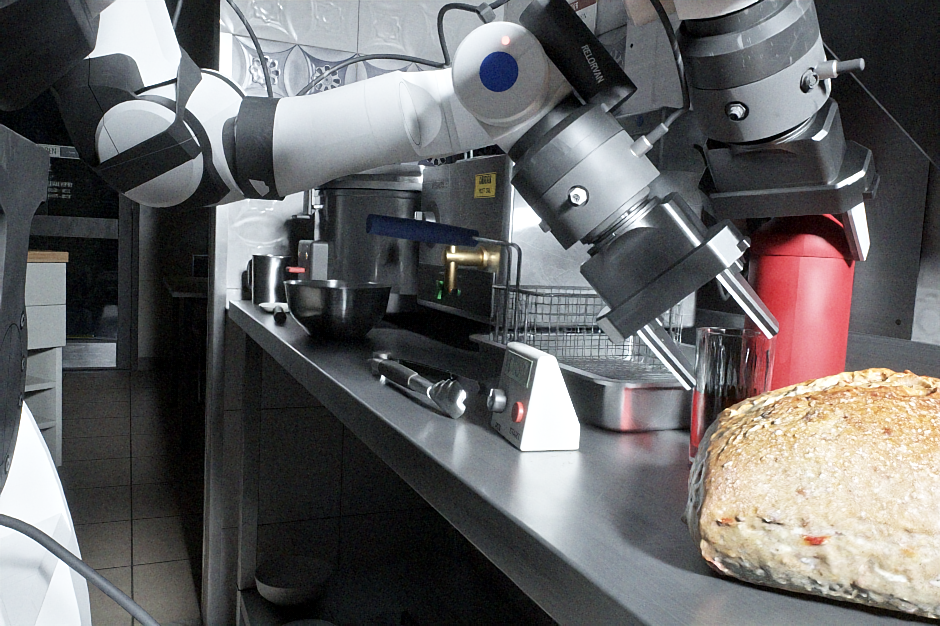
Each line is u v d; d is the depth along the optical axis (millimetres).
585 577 395
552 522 464
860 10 818
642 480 558
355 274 1468
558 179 532
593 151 528
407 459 645
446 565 2009
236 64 1820
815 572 359
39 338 2784
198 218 5530
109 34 534
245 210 1863
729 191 571
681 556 422
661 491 535
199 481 3177
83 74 533
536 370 615
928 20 861
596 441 663
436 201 1262
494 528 492
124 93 531
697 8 465
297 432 1972
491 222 1070
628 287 556
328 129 563
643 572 399
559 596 417
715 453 404
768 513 365
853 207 535
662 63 1446
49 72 364
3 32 281
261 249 1888
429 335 1328
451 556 2042
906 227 989
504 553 478
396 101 553
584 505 497
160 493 3011
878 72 839
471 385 806
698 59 487
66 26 322
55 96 544
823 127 511
